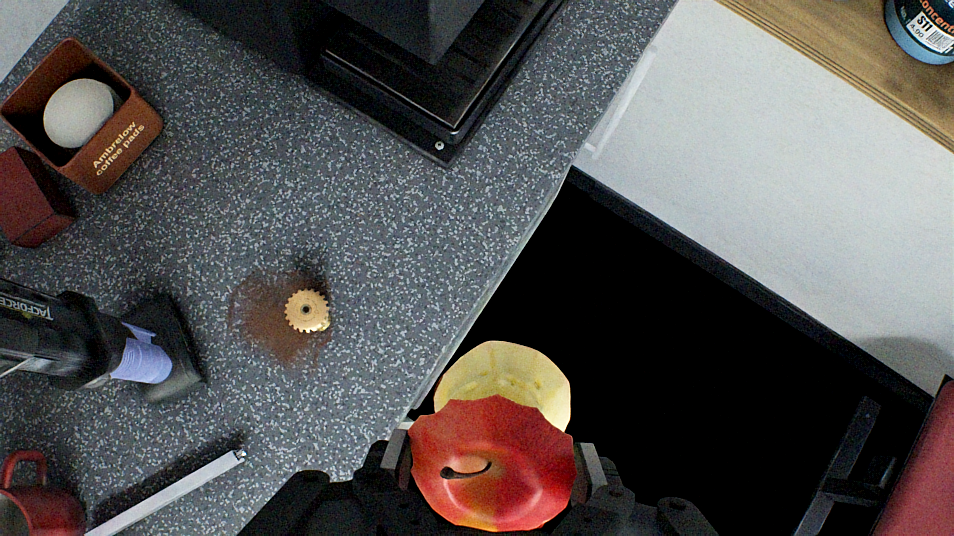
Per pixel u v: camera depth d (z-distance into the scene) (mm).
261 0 534
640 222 1546
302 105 660
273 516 183
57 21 674
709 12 860
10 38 641
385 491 203
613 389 1506
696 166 1216
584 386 1506
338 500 205
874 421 1484
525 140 658
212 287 622
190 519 580
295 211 638
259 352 611
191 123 654
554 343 1524
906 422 1504
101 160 597
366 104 649
